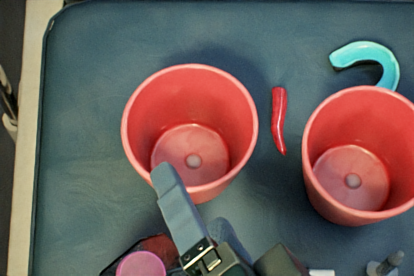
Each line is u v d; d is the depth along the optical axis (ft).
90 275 2.349
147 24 2.623
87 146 2.481
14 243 2.638
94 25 2.618
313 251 2.384
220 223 1.925
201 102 2.373
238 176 2.457
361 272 2.367
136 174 2.452
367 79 2.575
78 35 2.605
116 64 2.572
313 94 2.552
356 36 2.627
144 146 2.378
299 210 2.425
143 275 1.860
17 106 2.929
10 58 4.521
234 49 2.599
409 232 2.410
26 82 2.829
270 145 2.492
